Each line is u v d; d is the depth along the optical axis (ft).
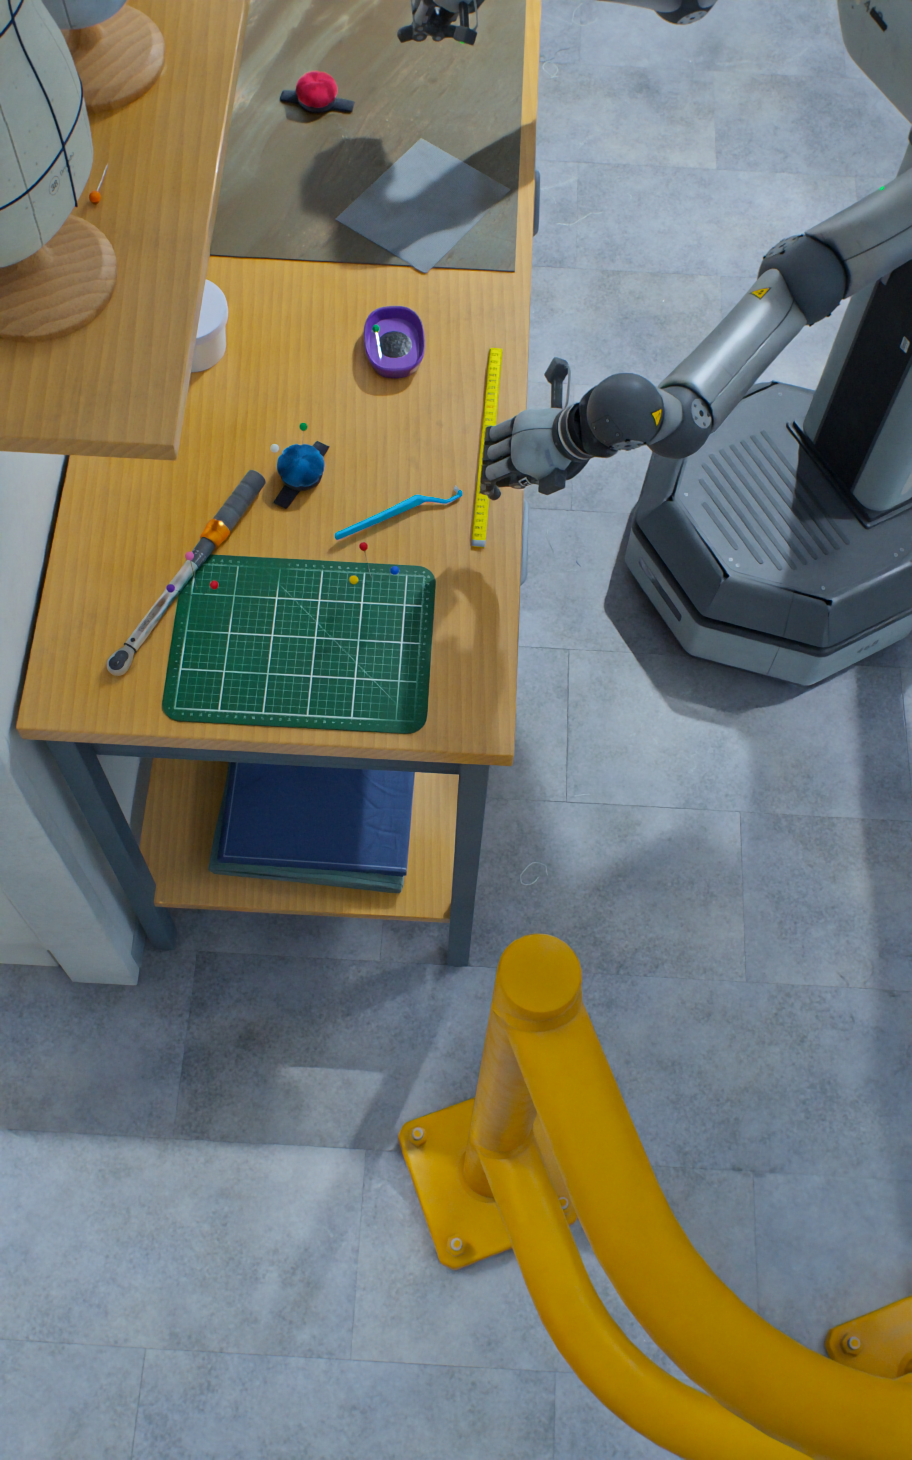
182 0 4.603
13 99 3.384
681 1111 7.852
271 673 5.609
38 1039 7.955
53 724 5.508
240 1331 7.344
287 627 5.697
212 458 6.042
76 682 5.586
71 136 3.643
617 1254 4.307
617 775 8.691
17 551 5.541
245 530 5.894
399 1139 7.672
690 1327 4.200
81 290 4.012
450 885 7.546
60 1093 7.833
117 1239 7.521
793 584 8.297
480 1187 7.326
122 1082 7.864
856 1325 7.305
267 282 6.450
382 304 6.408
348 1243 7.533
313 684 5.592
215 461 6.035
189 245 4.171
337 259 6.501
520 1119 5.869
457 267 6.494
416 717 5.540
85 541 5.858
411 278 6.474
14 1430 7.134
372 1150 7.735
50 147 3.559
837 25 11.490
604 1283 7.472
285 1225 7.565
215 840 7.489
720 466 8.632
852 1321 7.322
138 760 7.868
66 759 5.892
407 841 7.466
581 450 5.120
